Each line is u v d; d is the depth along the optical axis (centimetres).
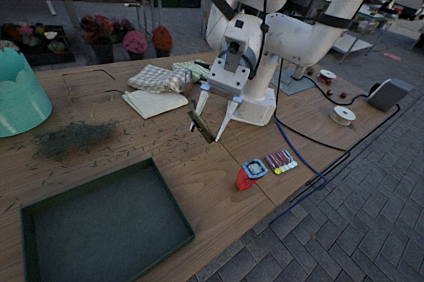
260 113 54.2
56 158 38.4
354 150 184.0
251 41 32.5
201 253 31.4
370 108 78.6
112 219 32.3
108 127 43.6
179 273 29.0
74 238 29.5
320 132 60.7
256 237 111.0
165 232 32.4
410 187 162.5
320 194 140.7
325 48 36.3
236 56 29.9
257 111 53.8
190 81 58.6
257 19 33.6
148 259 29.3
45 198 29.8
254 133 54.6
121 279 27.1
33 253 26.5
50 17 266.7
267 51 43.4
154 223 33.0
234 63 30.8
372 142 198.3
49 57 186.5
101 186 35.7
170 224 33.4
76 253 28.2
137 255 29.4
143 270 25.8
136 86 57.6
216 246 32.5
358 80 312.7
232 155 47.4
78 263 27.5
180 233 32.7
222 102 62.4
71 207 32.4
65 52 191.3
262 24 32.7
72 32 247.7
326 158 52.8
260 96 53.3
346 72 328.2
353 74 327.8
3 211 30.5
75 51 216.6
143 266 28.6
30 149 38.7
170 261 29.9
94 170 38.1
